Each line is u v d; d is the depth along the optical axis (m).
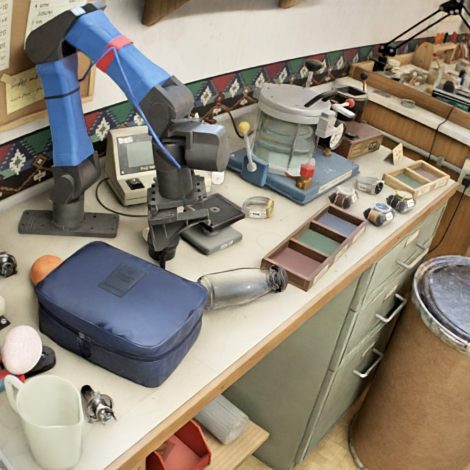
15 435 0.692
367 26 1.962
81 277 0.833
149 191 0.979
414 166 1.571
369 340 1.631
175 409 0.802
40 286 0.800
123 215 1.124
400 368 1.631
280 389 1.605
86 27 0.785
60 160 0.937
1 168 0.992
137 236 1.082
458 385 1.515
